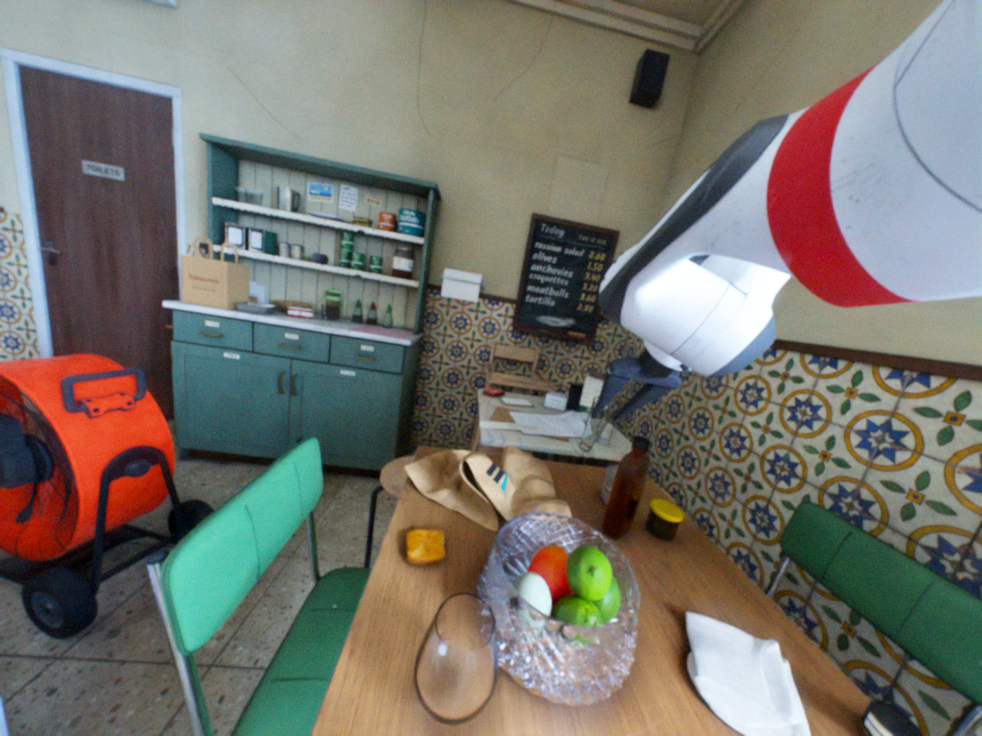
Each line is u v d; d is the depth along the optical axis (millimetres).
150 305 2020
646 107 1954
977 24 89
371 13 1759
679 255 239
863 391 875
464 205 2004
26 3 1650
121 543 1191
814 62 1169
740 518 1181
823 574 749
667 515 653
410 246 2011
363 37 1780
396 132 1891
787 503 1025
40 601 910
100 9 1676
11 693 797
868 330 885
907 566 634
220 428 1746
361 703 327
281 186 1765
